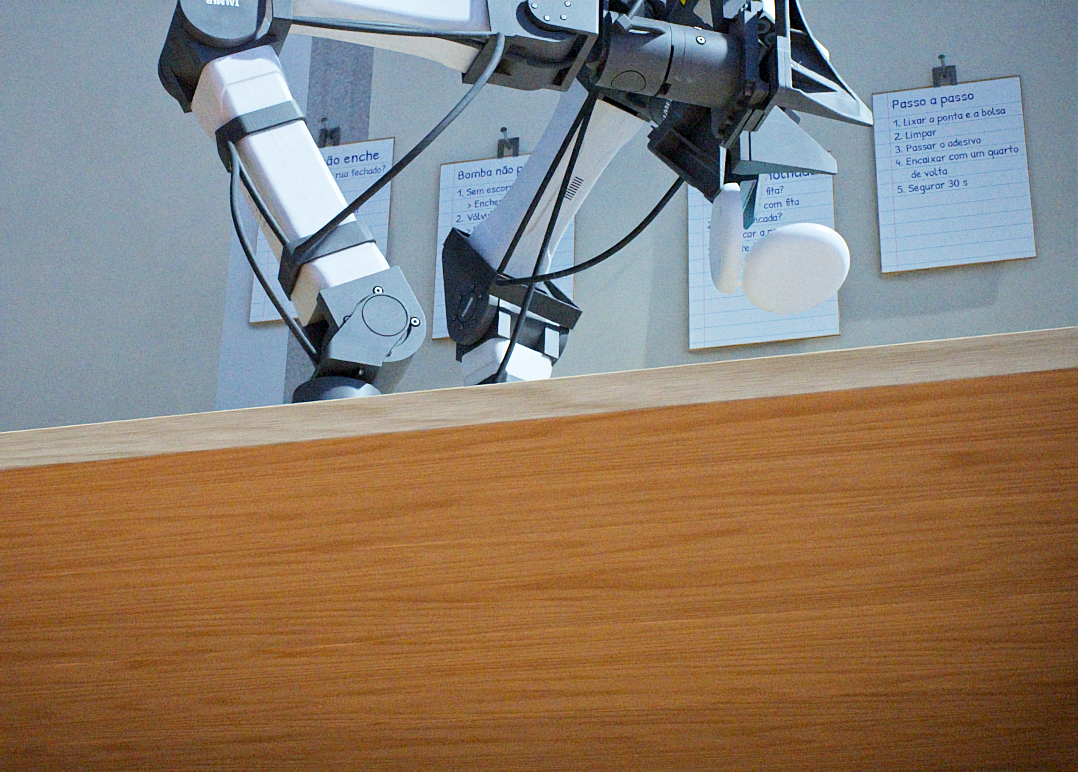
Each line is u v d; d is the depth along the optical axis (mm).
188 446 1574
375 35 1902
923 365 1458
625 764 1989
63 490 1624
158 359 2558
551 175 2194
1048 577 1662
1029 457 1522
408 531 1651
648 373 1507
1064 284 2312
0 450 1613
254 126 1800
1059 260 2326
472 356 2230
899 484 1560
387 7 1886
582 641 1789
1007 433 1498
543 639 1789
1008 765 1951
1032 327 2299
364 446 1552
